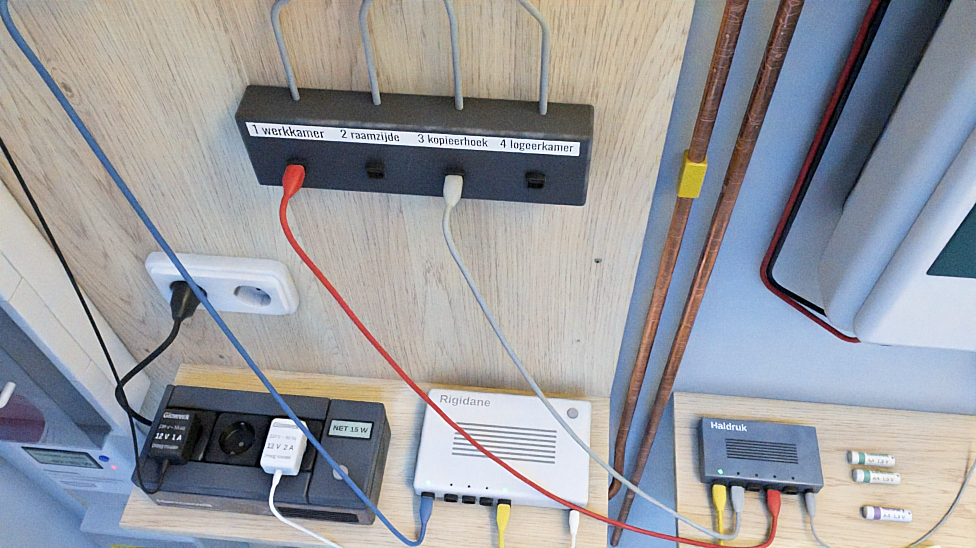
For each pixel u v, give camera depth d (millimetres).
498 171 637
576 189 644
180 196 766
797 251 768
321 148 636
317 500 855
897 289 563
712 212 735
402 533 906
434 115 615
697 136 615
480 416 954
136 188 763
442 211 745
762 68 561
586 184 640
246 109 622
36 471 1499
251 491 855
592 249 768
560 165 624
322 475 864
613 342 899
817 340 887
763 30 575
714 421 953
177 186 754
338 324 927
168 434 863
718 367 954
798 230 744
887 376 932
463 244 782
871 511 899
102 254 859
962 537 894
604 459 955
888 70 592
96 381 957
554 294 835
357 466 869
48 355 878
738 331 888
